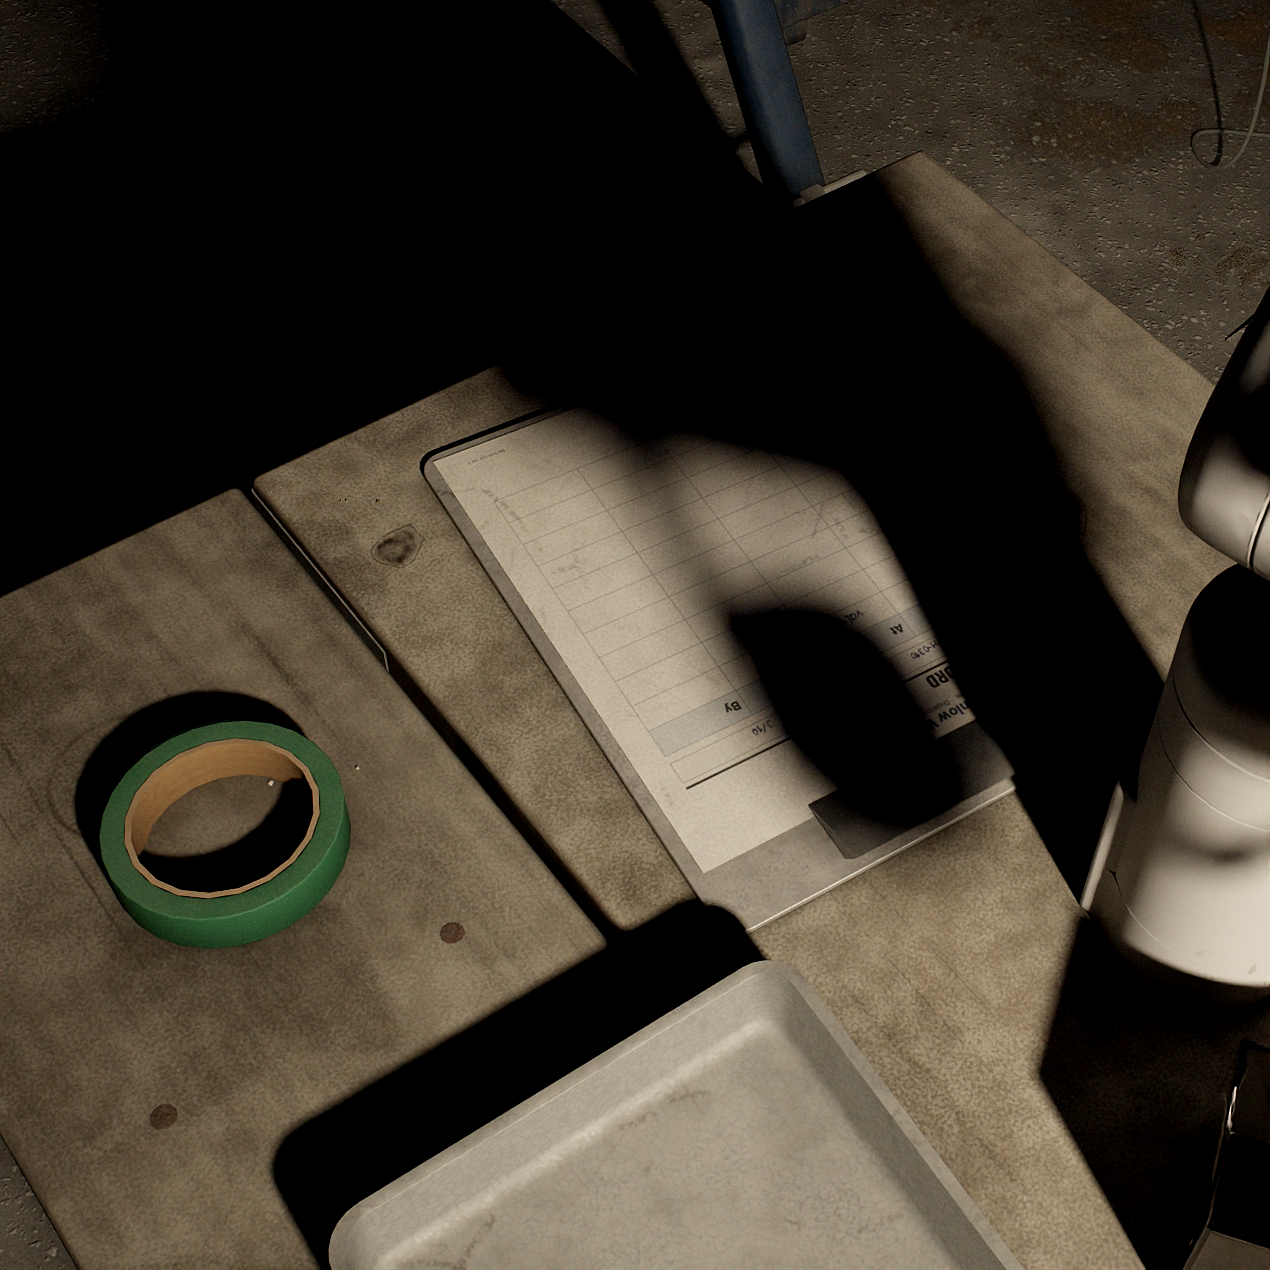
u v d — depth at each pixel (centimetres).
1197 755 70.1
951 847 85.1
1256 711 66.5
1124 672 92.7
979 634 92.7
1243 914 75.0
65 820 81.1
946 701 89.8
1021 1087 77.9
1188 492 62.5
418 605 90.8
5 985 76.0
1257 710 66.5
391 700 86.9
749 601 92.5
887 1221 73.1
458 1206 71.2
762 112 194.6
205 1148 72.5
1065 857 85.4
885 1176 74.0
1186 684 69.3
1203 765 70.0
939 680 90.6
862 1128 74.7
